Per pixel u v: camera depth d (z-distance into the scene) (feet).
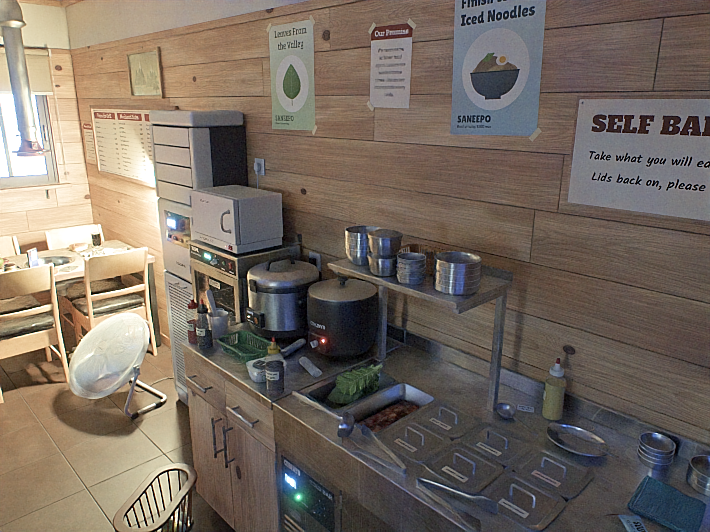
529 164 5.708
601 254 5.339
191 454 9.605
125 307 13.057
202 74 10.096
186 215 9.421
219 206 8.143
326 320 6.791
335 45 7.442
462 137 6.243
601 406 5.576
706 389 4.886
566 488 4.664
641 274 5.102
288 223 9.031
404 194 7.052
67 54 14.745
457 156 6.343
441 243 6.767
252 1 8.602
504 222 6.059
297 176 8.612
